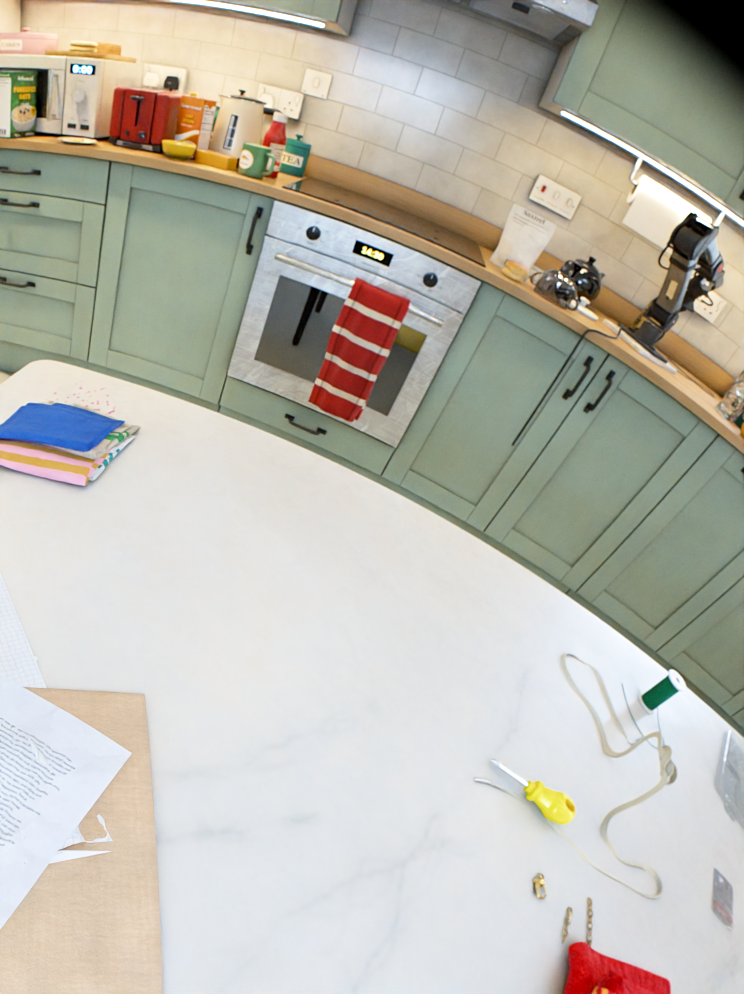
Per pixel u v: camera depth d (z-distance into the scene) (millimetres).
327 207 994
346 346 1250
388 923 402
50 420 610
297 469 619
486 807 442
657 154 473
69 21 1012
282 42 856
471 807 442
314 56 856
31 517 559
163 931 400
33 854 410
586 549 1329
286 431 1660
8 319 1778
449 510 1545
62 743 445
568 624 546
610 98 440
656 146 458
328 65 863
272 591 529
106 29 1006
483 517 1486
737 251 575
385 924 402
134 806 431
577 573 1403
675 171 481
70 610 509
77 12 975
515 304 937
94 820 423
